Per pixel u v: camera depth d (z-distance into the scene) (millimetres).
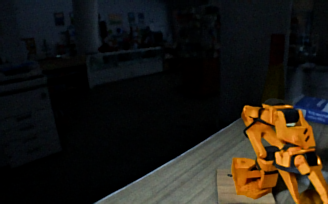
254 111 457
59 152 2451
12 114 1975
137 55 6958
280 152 361
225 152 689
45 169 2102
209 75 4268
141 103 4208
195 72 4241
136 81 6355
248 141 747
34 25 9195
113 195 519
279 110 376
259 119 430
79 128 3143
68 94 5284
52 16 9668
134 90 5279
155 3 13844
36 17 9179
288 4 2164
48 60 4904
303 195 410
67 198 1681
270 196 457
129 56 9783
